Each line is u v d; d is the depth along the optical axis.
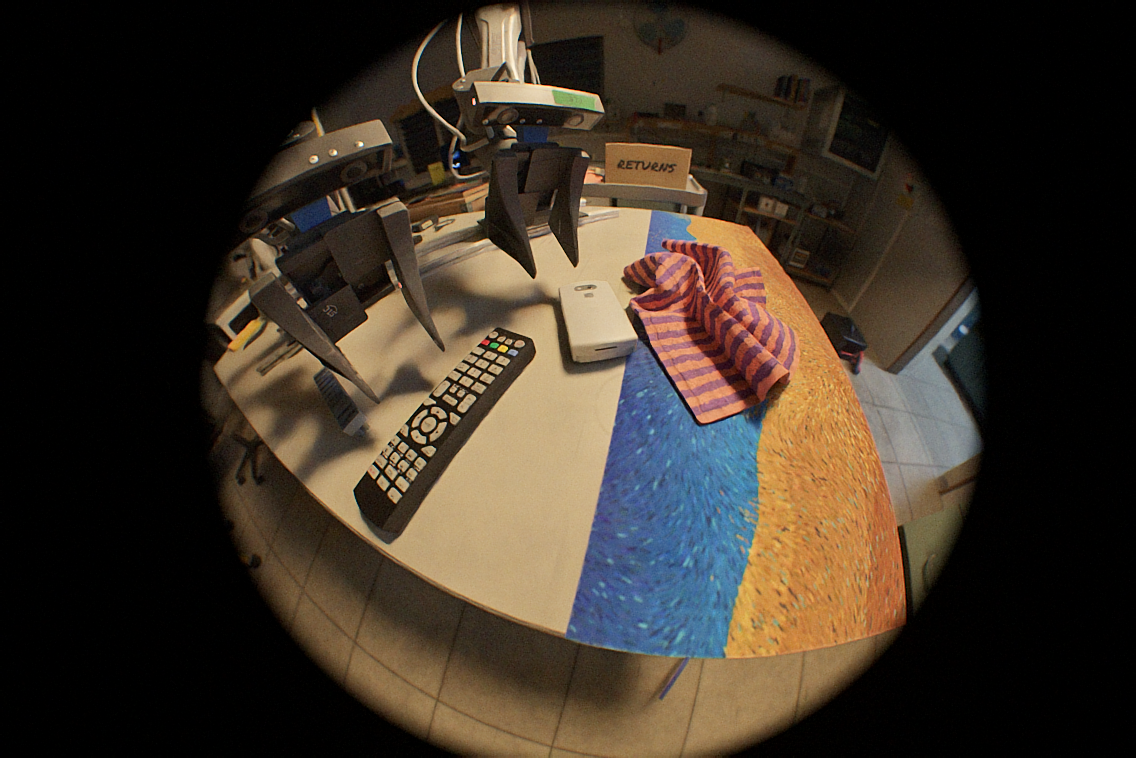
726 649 0.091
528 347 0.219
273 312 0.082
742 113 1.261
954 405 0.946
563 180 0.214
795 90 0.861
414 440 0.159
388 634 0.485
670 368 0.216
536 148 0.168
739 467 0.163
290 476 0.795
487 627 0.560
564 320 0.246
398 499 0.130
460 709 0.366
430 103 1.403
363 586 0.573
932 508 0.591
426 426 0.165
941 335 0.860
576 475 0.166
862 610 0.083
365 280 0.163
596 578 0.124
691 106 1.345
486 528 0.142
